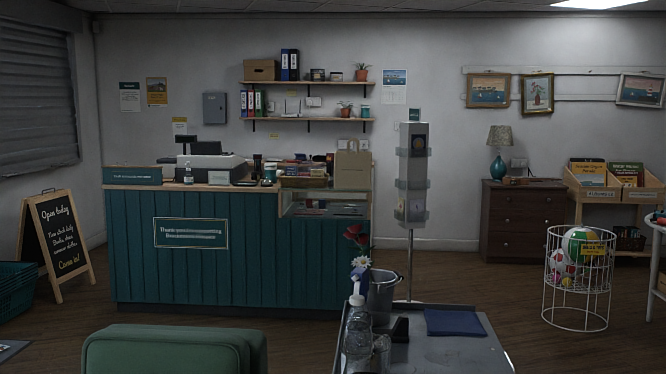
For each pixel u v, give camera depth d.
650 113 5.066
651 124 5.082
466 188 5.316
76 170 5.102
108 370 1.476
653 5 4.631
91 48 5.322
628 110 5.077
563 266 3.668
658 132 5.088
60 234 4.097
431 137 5.261
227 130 5.408
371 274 1.628
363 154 3.480
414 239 5.428
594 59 5.027
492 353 1.385
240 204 3.585
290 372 2.997
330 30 5.171
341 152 3.612
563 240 3.583
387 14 5.094
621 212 5.237
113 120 5.483
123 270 3.728
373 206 5.418
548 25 5.009
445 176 5.313
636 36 4.965
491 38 5.068
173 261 3.688
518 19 5.021
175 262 3.688
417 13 5.071
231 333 1.537
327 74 5.241
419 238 5.434
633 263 5.058
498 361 1.343
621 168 5.106
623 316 3.812
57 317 3.717
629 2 4.501
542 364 3.110
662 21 4.927
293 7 4.876
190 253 3.669
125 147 5.520
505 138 4.962
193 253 3.668
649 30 4.948
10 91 4.095
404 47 5.143
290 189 3.530
